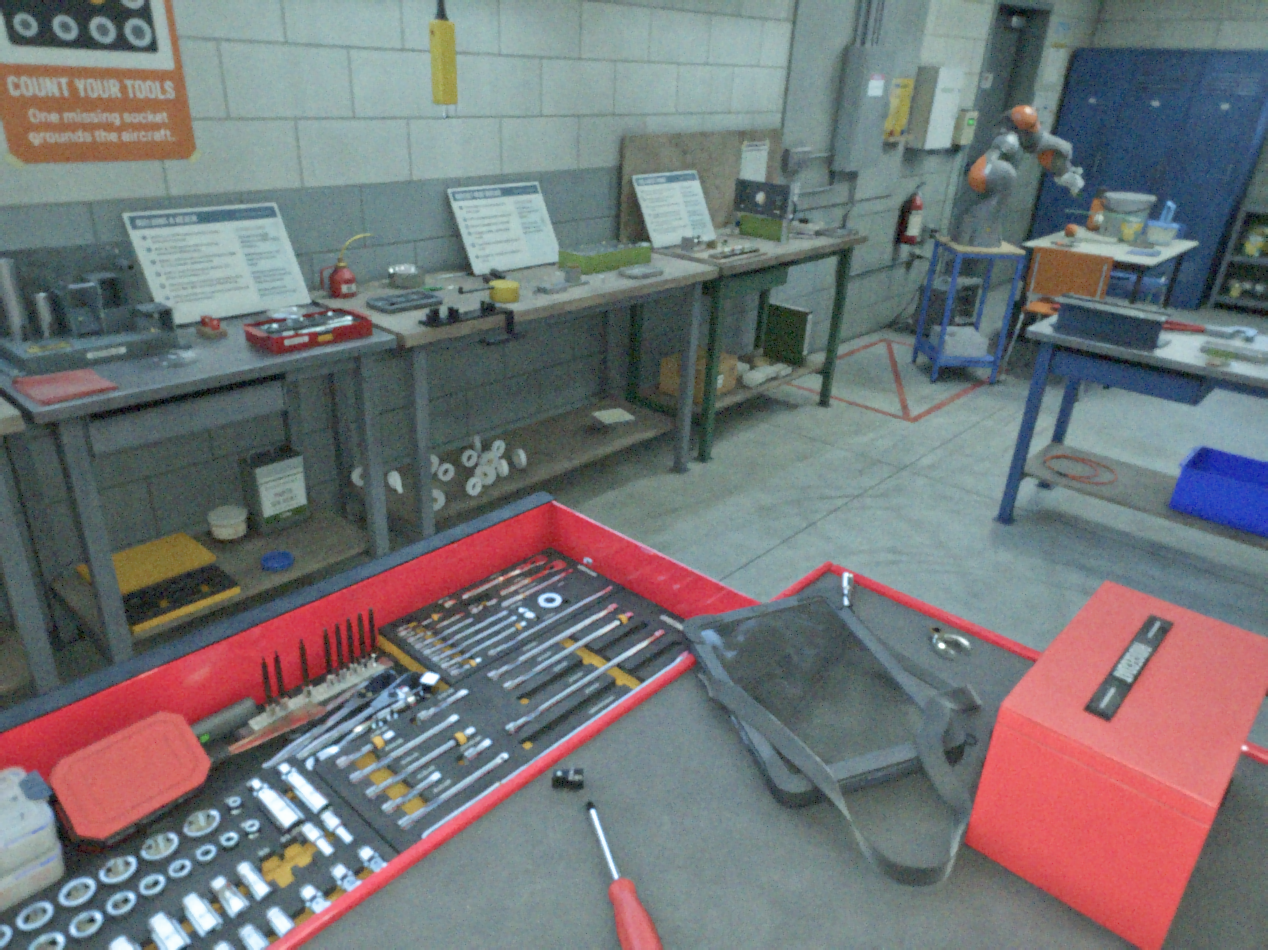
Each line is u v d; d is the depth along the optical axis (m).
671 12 3.777
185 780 0.978
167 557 2.658
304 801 1.003
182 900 0.889
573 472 3.874
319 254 2.933
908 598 1.162
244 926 0.865
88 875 0.912
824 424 4.533
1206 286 7.114
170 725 1.010
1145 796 0.684
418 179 3.119
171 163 2.523
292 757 1.066
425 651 1.255
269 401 2.362
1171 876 0.688
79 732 1.026
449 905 0.727
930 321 6.024
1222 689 0.775
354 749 1.082
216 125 2.579
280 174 2.757
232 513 2.790
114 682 1.040
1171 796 0.670
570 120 3.548
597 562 1.469
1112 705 0.742
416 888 0.740
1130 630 0.849
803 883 0.762
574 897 0.739
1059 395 5.107
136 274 2.381
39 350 2.123
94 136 2.369
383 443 3.363
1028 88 6.857
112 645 2.252
